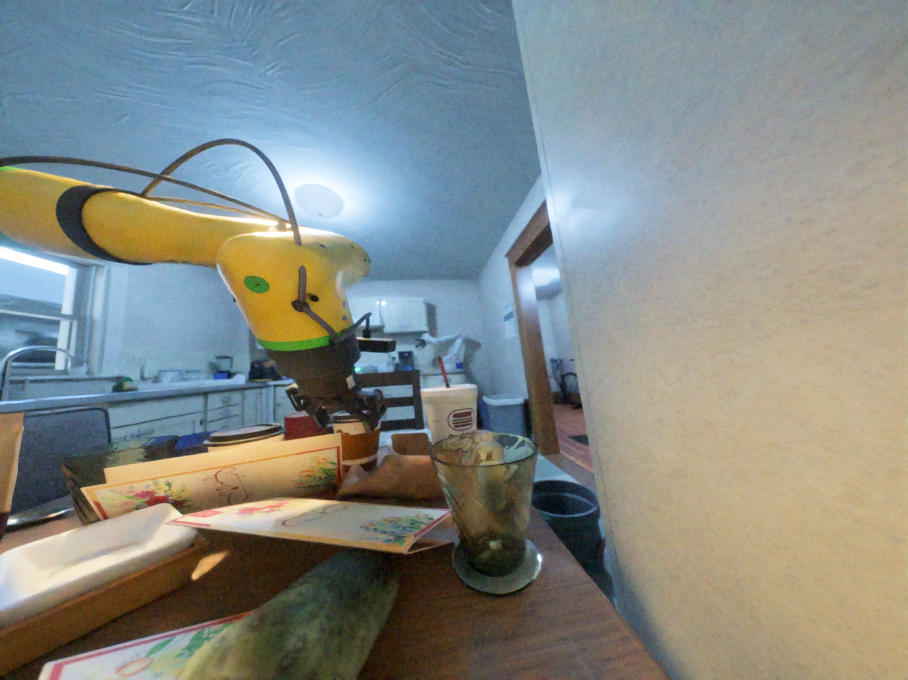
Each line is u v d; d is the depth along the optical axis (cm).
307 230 35.4
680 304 23.2
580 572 19.4
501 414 219.8
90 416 46.4
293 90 113.9
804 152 15.3
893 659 13.7
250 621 9.6
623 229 28.8
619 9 26.8
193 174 156.1
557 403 442.4
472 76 112.9
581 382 38.9
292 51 100.2
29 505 36.9
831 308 14.8
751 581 19.7
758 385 18.3
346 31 95.4
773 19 16.1
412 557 22.0
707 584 23.0
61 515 33.6
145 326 211.4
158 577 19.0
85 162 23.5
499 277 277.8
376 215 208.8
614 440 33.0
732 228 19.0
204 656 8.8
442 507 29.6
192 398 177.8
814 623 16.6
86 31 90.9
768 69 16.5
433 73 110.8
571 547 91.0
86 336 178.1
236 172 156.6
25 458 37.6
